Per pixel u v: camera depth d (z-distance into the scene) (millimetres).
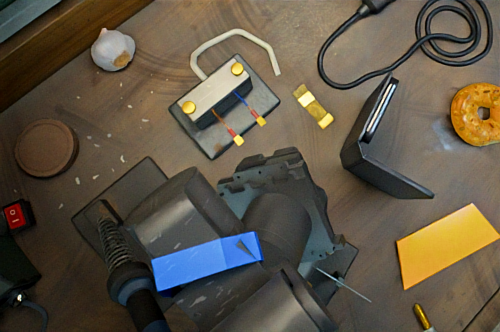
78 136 565
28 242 524
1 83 511
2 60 482
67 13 507
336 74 641
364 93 641
